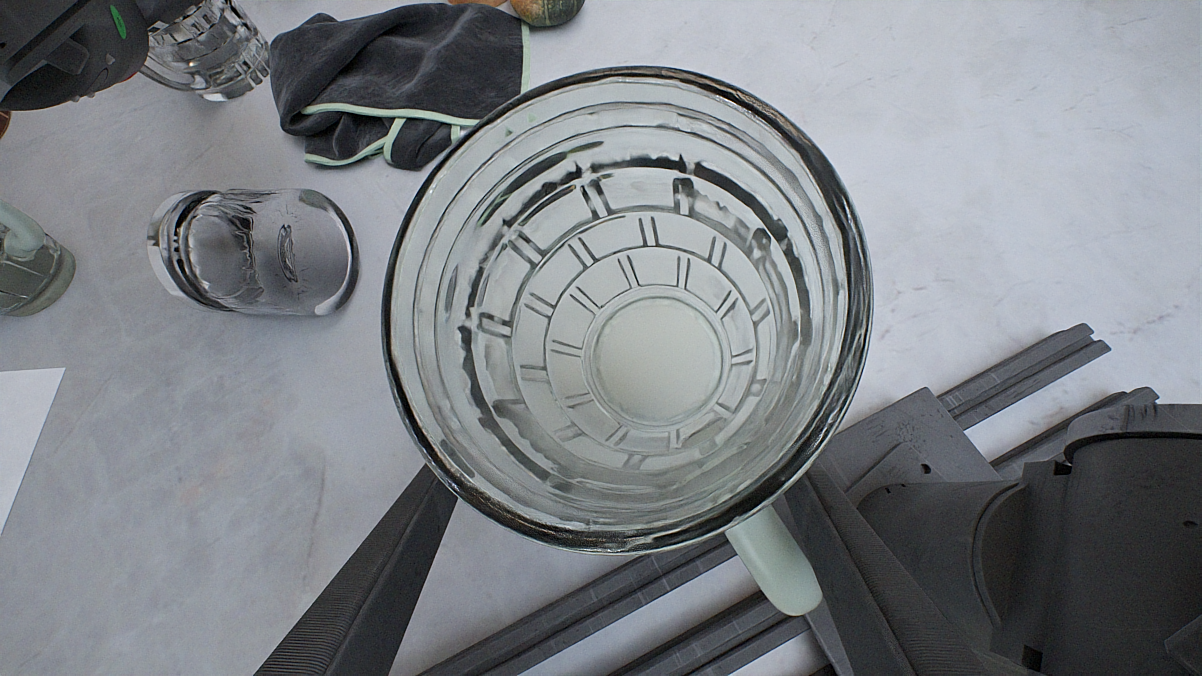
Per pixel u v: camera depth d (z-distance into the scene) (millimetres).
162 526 278
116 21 162
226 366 313
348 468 281
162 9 199
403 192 354
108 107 418
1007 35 359
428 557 84
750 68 369
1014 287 286
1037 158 317
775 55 372
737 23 388
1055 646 110
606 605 228
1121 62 340
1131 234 292
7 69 117
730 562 245
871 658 61
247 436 294
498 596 249
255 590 261
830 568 73
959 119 334
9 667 257
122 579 269
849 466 233
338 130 360
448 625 246
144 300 338
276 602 257
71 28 128
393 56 374
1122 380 261
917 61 357
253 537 271
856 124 340
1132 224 294
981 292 287
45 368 325
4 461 301
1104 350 248
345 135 362
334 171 367
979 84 344
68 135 409
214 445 294
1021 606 130
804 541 84
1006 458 245
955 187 315
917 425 237
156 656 253
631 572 230
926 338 279
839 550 70
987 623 138
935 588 158
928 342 278
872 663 61
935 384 269
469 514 265
